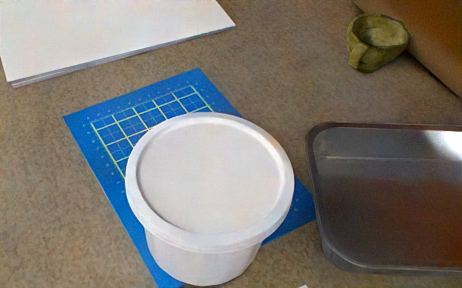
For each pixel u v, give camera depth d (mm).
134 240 414
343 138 450
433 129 439
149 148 354
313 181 402
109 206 440
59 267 402
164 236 311
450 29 488
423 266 354
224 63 561
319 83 538
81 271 400
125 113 509
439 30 497
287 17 616
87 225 427
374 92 528
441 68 505
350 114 508
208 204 323
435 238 412
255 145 355
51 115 512
